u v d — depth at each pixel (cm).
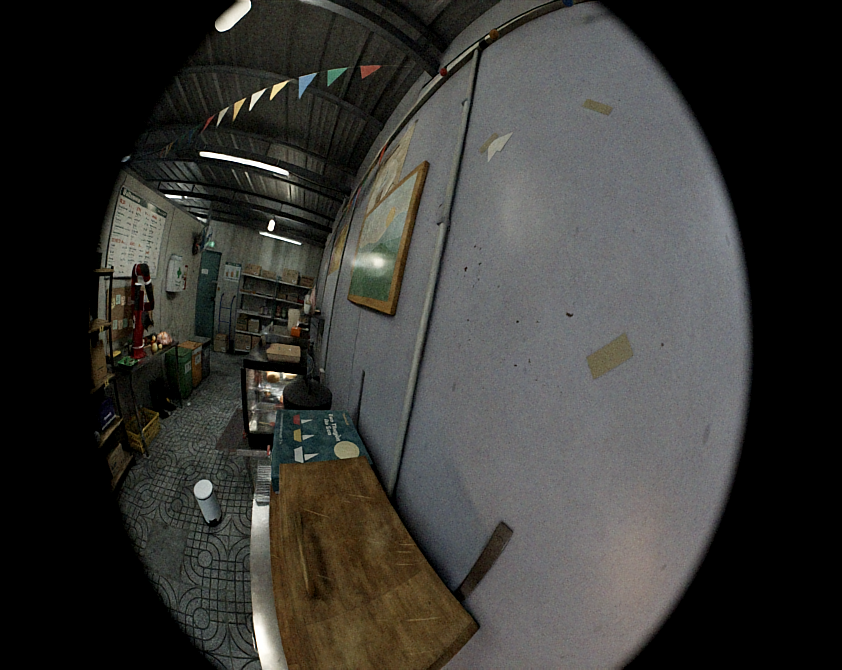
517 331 19.3
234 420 156.2
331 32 29.3
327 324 140.4
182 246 103.2
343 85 66.0
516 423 18.1
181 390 113.9
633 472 7.3
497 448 19.5
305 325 446.4
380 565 15.1
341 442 43.7
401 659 6.0
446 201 29.3
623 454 8.5
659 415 6.3
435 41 38.0
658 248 6.4
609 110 6.6
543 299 16.9
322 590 10.1
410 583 13.7
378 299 48.6
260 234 319.5
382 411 43.9
